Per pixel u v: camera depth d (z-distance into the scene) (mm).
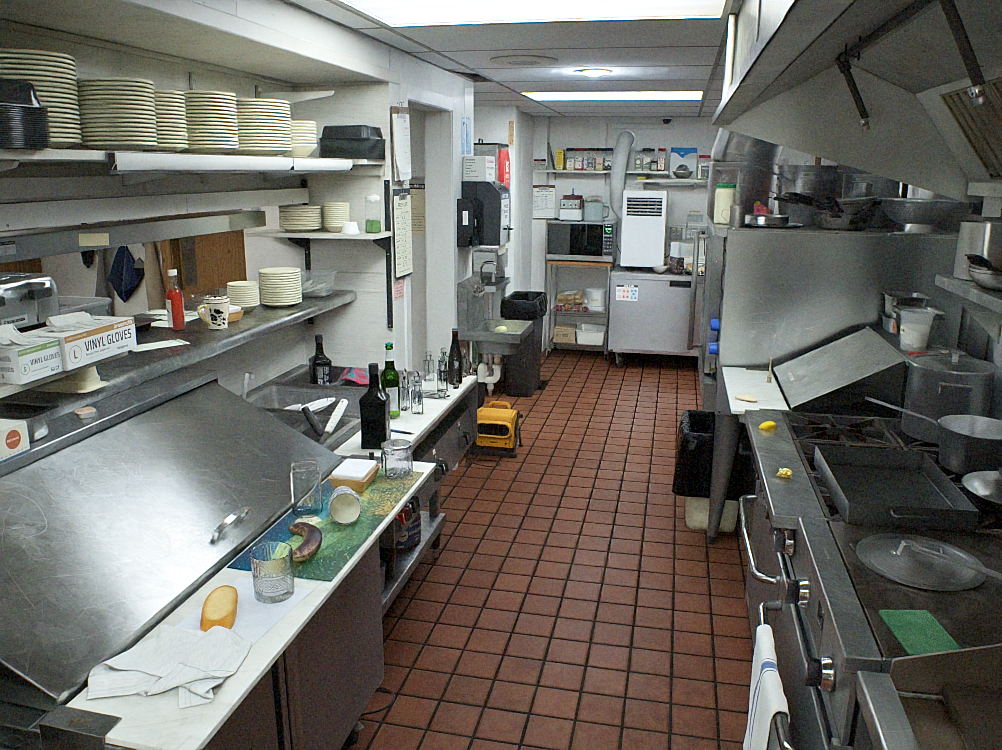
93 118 1860
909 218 3308
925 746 1170
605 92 5193
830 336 3429
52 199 2106
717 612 3195
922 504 1987
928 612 1477
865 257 3323
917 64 2682
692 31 2865
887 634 1423
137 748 1127
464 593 3336
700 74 4131
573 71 4094
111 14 1862
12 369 1578
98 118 1858
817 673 1519
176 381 2155
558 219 7378
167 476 1799
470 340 4580
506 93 5283
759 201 3789
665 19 2641
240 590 1554
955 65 2478
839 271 3359
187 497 1768
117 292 5192
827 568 1669
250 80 3059
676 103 5832
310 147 2904
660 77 4294
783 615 2042
